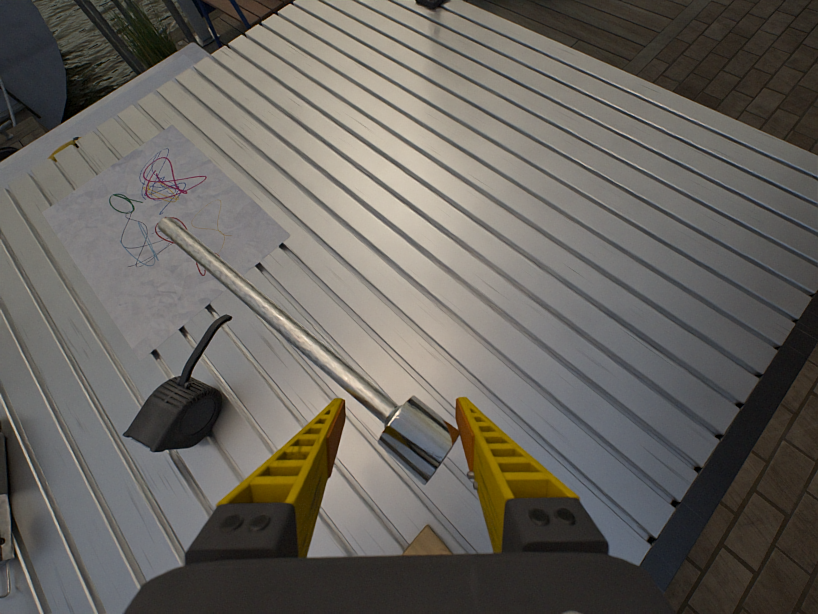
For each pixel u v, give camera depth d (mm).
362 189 580
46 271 574
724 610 930
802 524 985
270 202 587
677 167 540
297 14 799
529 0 2048
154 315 522
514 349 453
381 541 383
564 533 72
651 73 1726
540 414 419
